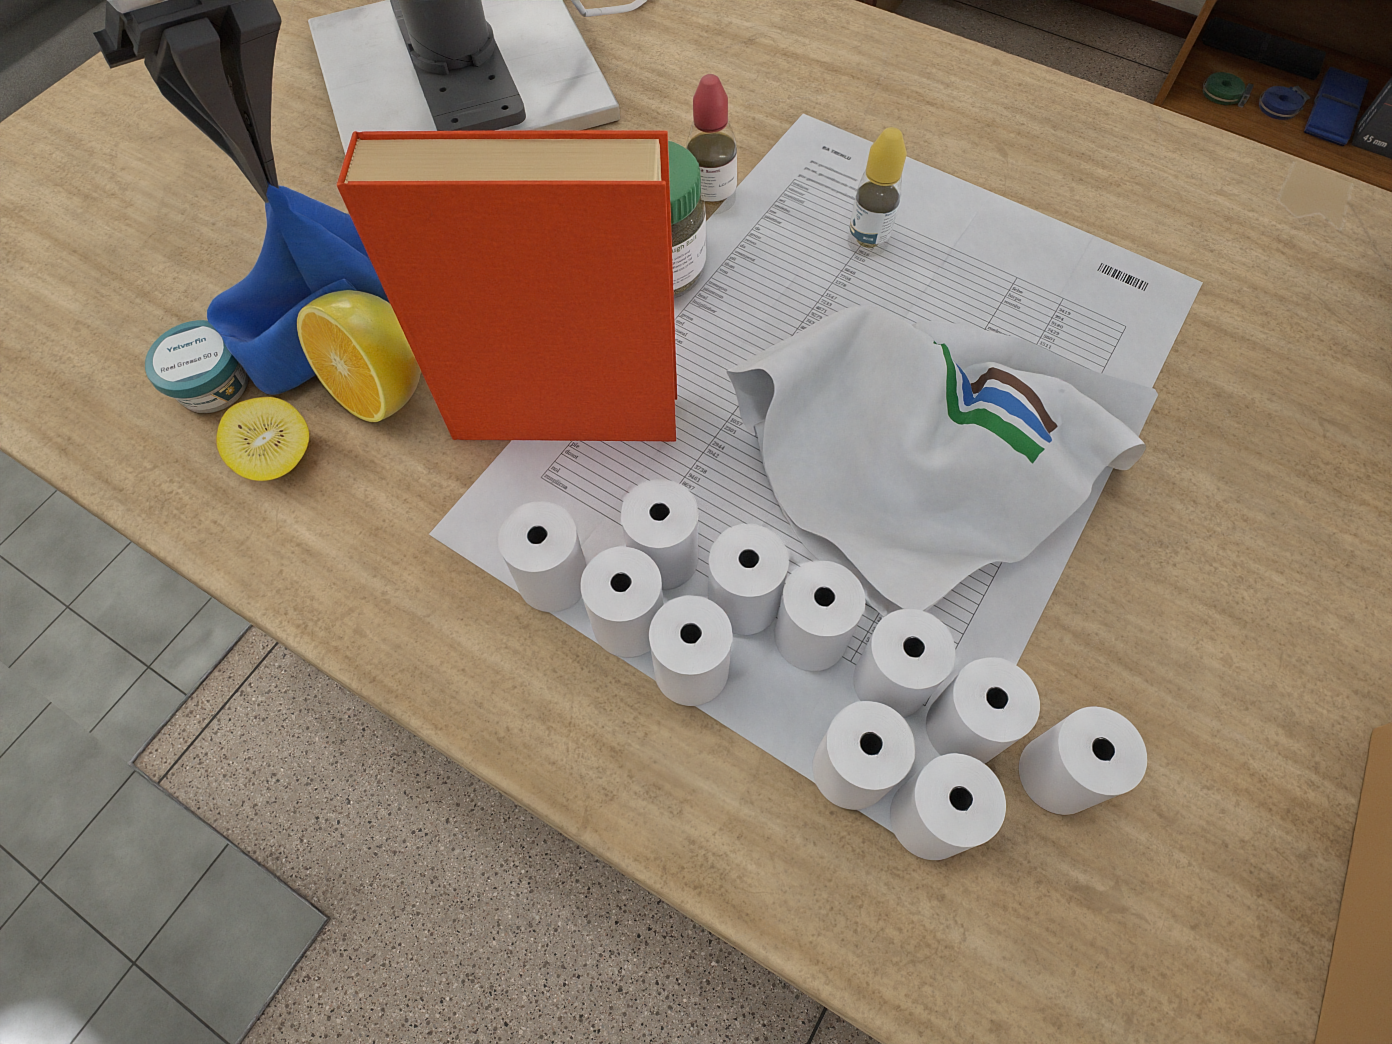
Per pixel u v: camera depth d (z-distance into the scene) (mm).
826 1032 1136
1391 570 506
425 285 427
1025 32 2126
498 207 382
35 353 590
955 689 416
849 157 672
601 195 375
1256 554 512
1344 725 464
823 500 526
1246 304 602
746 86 714
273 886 1220
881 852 436
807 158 672
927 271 617
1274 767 454
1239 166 668
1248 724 465
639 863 435
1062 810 435
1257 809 444
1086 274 615
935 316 597
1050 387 493
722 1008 1150
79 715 1337
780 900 426
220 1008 1148
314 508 531
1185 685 475
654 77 721
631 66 728
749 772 456
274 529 525
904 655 424
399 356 514
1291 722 465
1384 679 475
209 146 687
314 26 733
